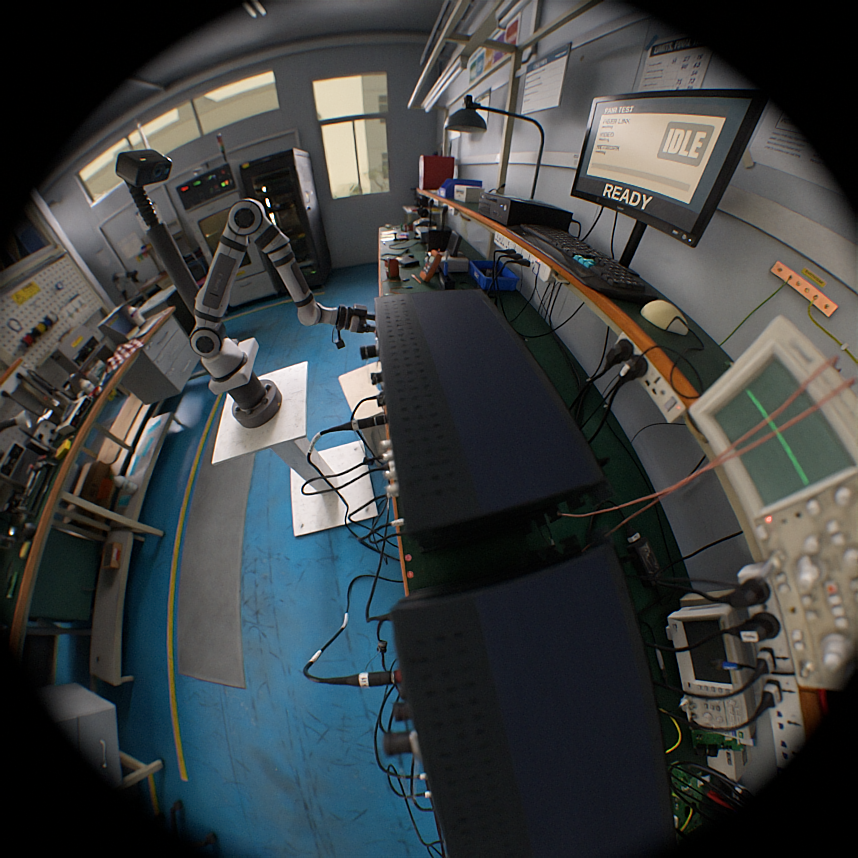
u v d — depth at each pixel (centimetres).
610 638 15.1
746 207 14.9
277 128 120.0
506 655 15.2
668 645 32.6
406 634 16.2
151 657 58.7
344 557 107.1
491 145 90.4
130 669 49.3
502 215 57.3
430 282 112.1
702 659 23.6
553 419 27.5
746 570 13.8
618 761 8.3
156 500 110.7
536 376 31.4
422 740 11.2
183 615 77.7
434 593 24.7
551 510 37.2
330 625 89.4
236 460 131.4
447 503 22.0
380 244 156.8
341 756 54.5
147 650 60.0
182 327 153.7
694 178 16.5
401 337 35.1
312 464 60.0
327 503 119.9
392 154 182.0
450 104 93.7
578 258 38.0
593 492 25.9
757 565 12.9
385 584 101.6
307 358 183.5
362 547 110.3
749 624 10.8
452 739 11.3
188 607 80.8
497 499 22.3
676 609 36.9
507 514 24.2
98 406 60.2
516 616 17.0
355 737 61.0
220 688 62.1
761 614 10.2
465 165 131.8
